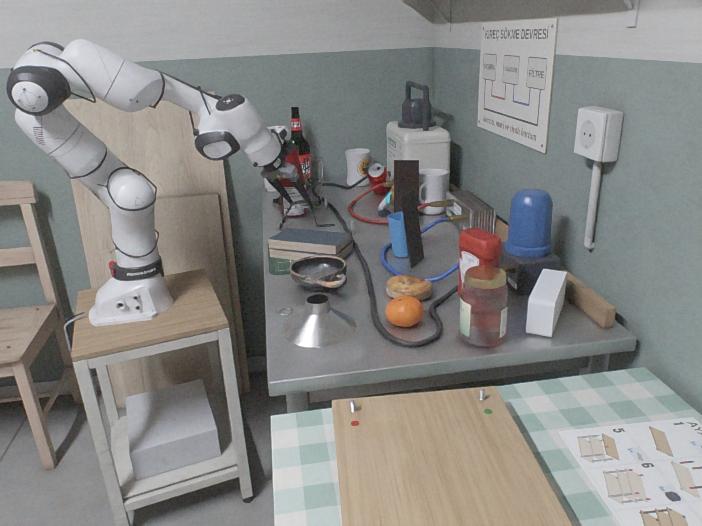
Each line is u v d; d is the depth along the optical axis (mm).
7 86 1159
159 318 1513
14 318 1937
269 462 1862
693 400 875
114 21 1816
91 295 1670
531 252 1127
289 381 899
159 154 1955
